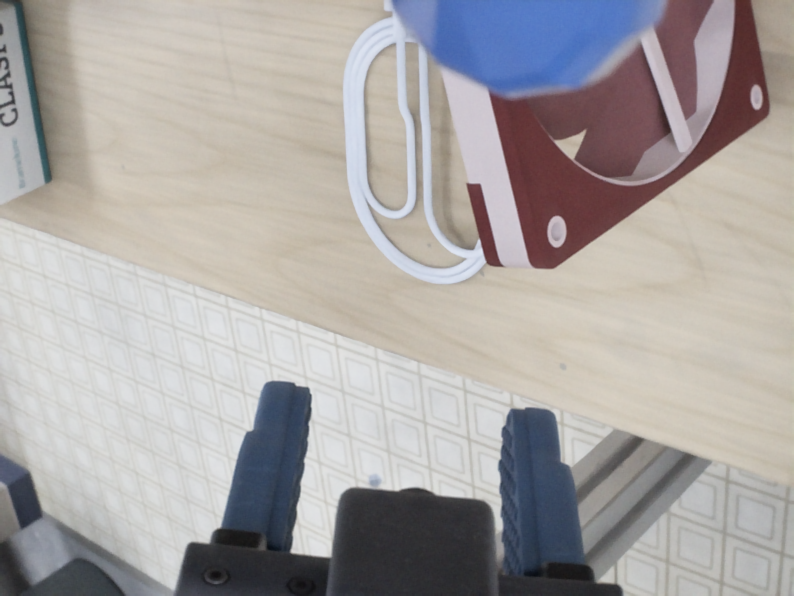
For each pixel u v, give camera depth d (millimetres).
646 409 439
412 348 512
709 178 381
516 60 94
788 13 339
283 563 211
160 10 531
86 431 2460
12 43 607
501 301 466
